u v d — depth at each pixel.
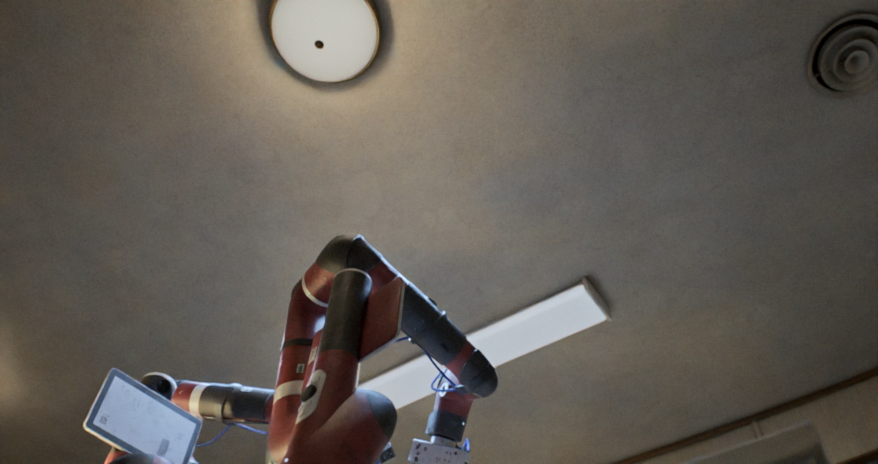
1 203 2.386
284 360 1.378
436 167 2.239
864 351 2.760
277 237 2.454
